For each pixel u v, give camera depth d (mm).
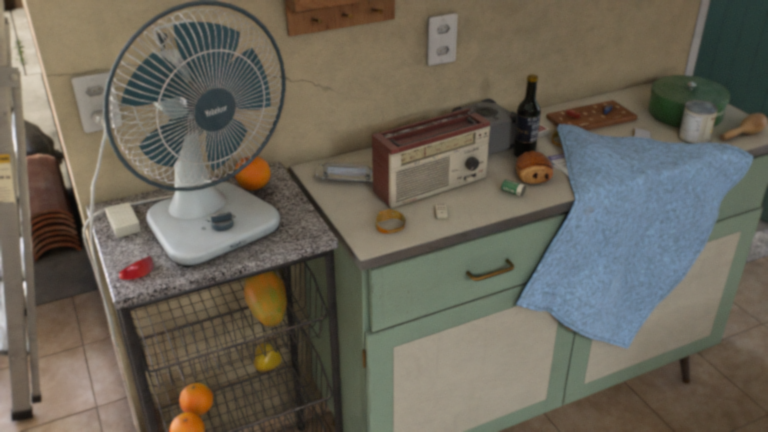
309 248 1511
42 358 2513
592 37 2031
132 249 1508
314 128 1801
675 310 2106
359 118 1842
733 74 3084
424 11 1772
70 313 2696
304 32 1657
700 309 2160
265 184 1671
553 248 1732
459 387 1862
